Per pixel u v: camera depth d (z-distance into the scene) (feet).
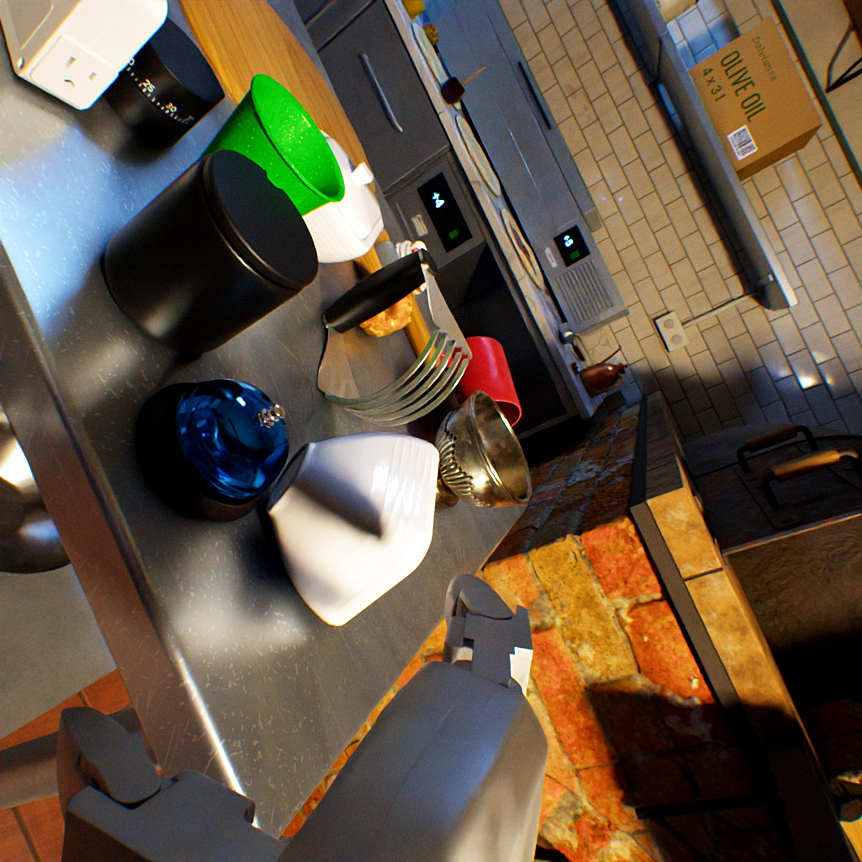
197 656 0.875
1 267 0.869
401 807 0.354
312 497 0.994
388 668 1.270
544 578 2.902
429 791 0.363
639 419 5.729
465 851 0.338
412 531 0.967
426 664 0.499
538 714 3.011
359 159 2.537
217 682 0.886
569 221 6.763
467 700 0.445
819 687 3.236
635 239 7.780
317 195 1.157
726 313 7.498
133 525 0.873
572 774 3.014
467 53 6.923
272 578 1.079
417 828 0.343
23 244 0.910
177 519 0.948
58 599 2.781
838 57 6.718
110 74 1.076
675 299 7.703
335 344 1.648
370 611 1.299
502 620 0.627
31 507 2.820
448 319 1.467
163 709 0.871
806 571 3.532
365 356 1.826
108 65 1.060
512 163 6.912
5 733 2.394
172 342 1.046
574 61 7.744
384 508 0.974
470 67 6.934
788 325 7.257
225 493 0.967
